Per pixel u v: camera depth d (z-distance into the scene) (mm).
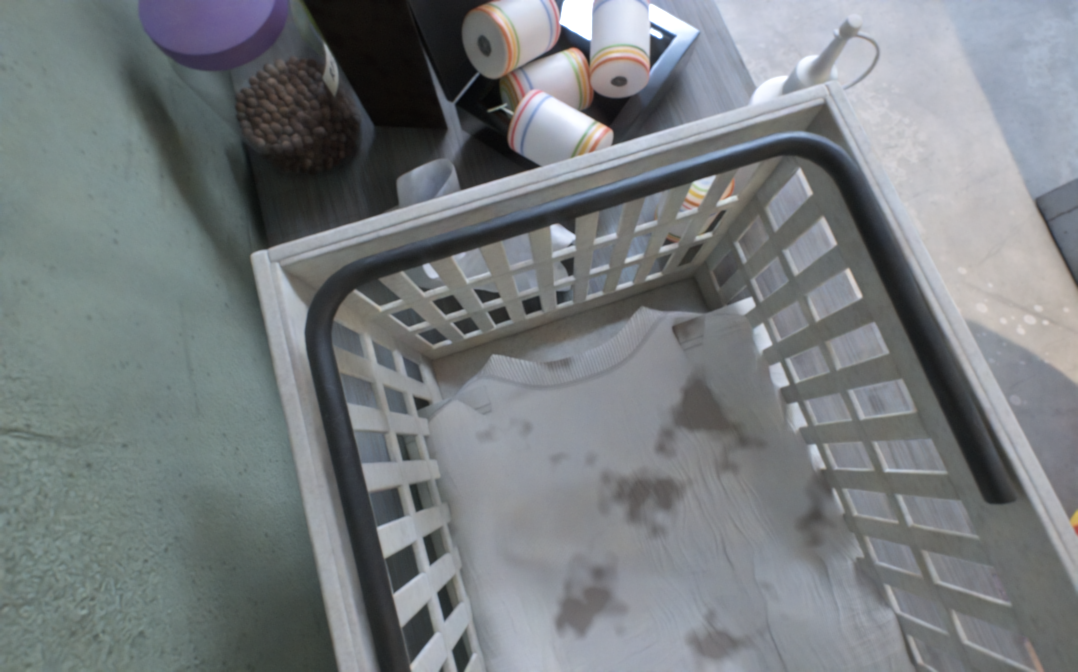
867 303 262
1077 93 1401
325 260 236
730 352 378
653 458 388
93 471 220
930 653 376
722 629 353
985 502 230
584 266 342
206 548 271
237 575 288
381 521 395
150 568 233
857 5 1463
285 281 233
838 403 416
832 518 332
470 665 292
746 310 391
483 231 221
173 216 337
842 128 247
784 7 1461
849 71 1414
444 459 350
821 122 257
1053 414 1207
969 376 221
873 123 1379
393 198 456
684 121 474
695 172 229
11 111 238
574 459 388
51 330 222
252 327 393
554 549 367
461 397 385
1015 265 1290
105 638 202
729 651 347
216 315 350
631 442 392
